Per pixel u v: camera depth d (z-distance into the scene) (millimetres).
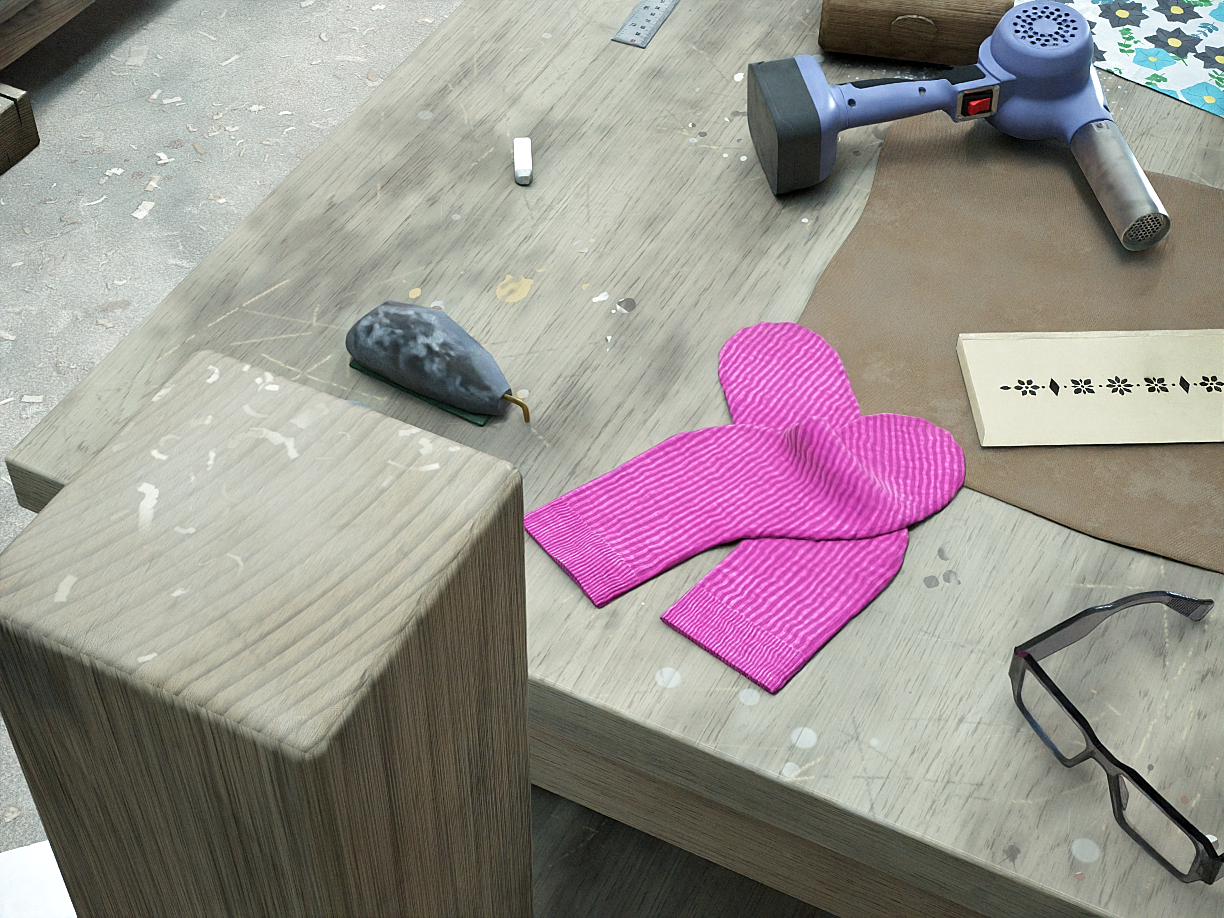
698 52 1426
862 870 1085
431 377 1131
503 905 578
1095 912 920
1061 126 1305
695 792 1111
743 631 1030
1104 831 951
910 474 1115
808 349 1188
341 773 418
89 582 433
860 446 1122
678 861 1588
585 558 1061
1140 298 1236
